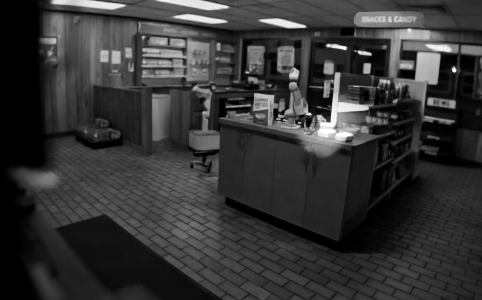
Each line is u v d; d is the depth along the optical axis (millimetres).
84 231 2569
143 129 4980
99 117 6113
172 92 5836
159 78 7243
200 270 2184
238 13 5752
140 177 3975
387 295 1917
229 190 3210
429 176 4448
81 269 738
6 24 286
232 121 3039
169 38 7228
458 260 2268
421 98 4041
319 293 1965
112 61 6350
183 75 7541
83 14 5716
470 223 2907
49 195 3225
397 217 3089
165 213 3039
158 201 3301
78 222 2715
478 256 2300
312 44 7103
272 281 2091
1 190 304
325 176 2451
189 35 7592
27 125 315
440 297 1852
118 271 2087
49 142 338
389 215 3138
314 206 2549
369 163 2606
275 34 7709
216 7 5201
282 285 2049
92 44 5974
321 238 2623
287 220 2754
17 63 297
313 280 2103
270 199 2859
